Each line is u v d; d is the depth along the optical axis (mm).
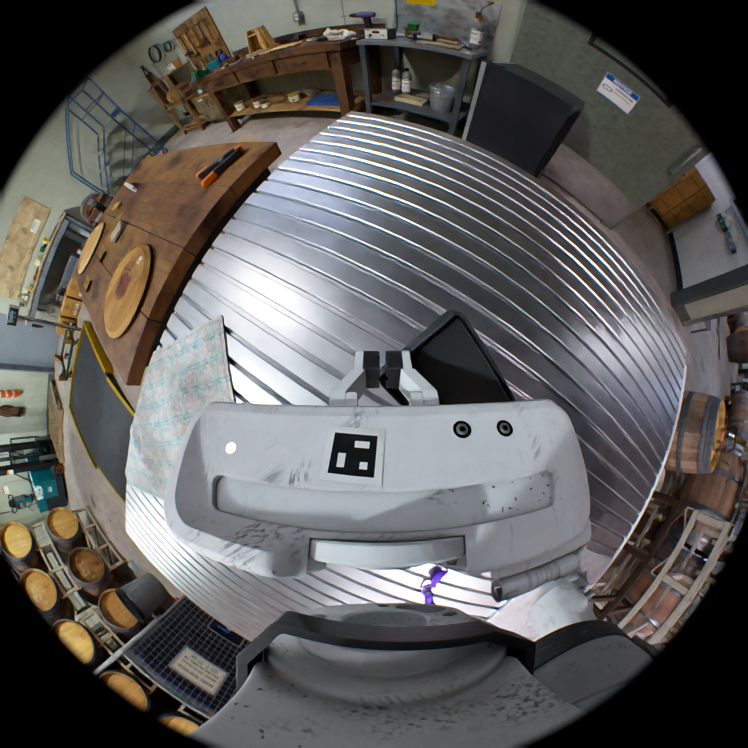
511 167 328
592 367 296
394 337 328
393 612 63
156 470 350
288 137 1304
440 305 325
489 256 323
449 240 329
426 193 337
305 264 346
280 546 56
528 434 85
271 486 78
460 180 334
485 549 56
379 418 95
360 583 313
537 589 262
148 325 387
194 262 470
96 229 450
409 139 350
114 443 1242
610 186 700
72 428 1429
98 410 1248
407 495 75
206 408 99
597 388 292
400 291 332
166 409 338
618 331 291
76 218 1026
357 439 89
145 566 1213
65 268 1220
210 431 90
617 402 290
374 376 133
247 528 62
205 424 93
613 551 249
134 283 366
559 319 311
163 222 397
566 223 312
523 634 246
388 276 333
